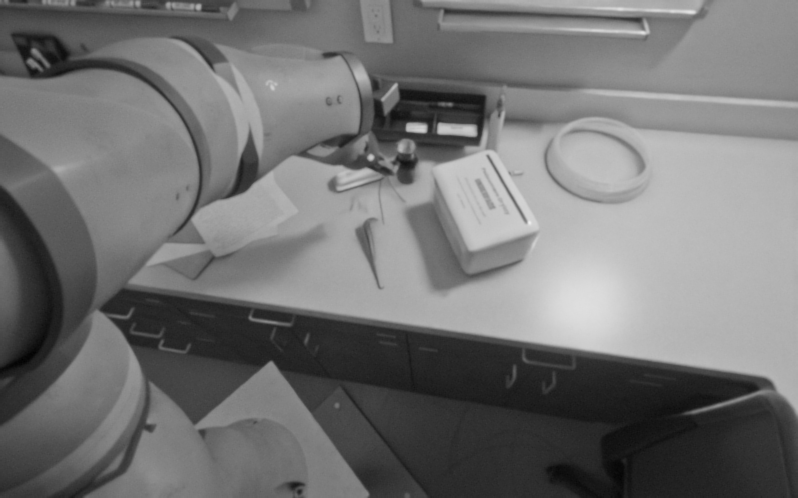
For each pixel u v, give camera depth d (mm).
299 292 847
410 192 979
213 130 284
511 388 1169
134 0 987
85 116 184
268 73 362
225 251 901
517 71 1004
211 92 292
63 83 198
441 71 1040
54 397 252
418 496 1349
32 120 162
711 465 648
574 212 925
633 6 823
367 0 914
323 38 1018
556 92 1010
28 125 159
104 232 176
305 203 976
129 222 191
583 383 1011
